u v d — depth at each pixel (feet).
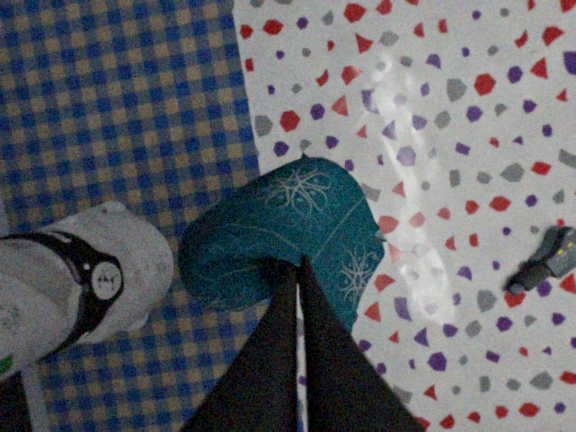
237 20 1.141
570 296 1.123
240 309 0.554
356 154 1.141
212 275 0.417
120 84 1.182
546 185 1.108
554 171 1.104
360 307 1.168
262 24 1.137
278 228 0.359
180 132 1.178
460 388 1.162
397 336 1.165
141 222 1.170
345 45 1.124
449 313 1.150
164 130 1.181
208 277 0.418
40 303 0.641
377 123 1.131
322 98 1.138
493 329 1.144
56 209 1.221
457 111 1.113
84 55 1.184
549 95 1.093
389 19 1.111
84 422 1.259
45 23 1.186
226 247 0.348
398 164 1.134
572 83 1.086
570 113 1.092
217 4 1.146
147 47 1.169
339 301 0.437
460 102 1.111
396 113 1.125
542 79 1.091
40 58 1.194
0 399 4.106
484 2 1.090
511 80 1.097
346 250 0.478
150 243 1.113
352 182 0.493
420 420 1.176
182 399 1.230
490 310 1.141
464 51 1.102
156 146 1.186
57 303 0.684
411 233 1.144
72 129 1.201
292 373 0.167
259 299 0.517
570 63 1.084
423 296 1.153
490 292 1.138
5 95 1.210
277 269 0.488
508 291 1.110
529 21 1.084
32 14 1.187
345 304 0.452
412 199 1.137
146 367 1.232
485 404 1.159
